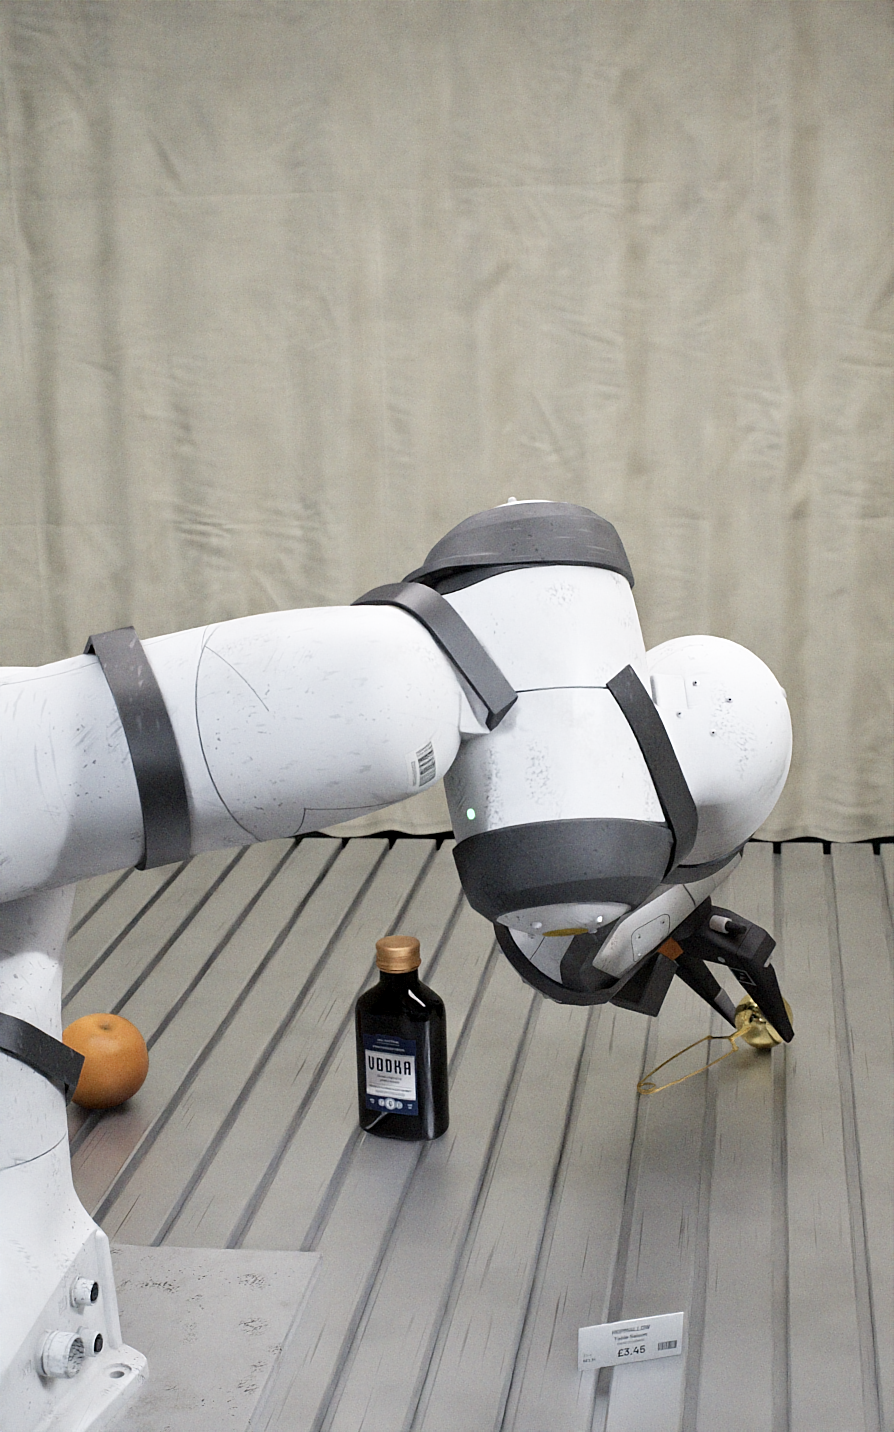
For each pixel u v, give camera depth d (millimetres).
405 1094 1592
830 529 2249
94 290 2305
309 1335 1333
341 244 2245
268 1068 1747
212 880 2237
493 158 2218
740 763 1170
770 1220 1464
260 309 2287
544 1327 1335
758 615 2278
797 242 2190
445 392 2286
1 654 2391
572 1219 1474
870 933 2021
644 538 2290
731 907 2105
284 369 2301
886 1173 1529
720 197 2190
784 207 2180
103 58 2241
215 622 2345
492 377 2263
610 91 2181
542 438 2282
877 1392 1275
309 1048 1785
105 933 2083
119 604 2370
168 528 2350
